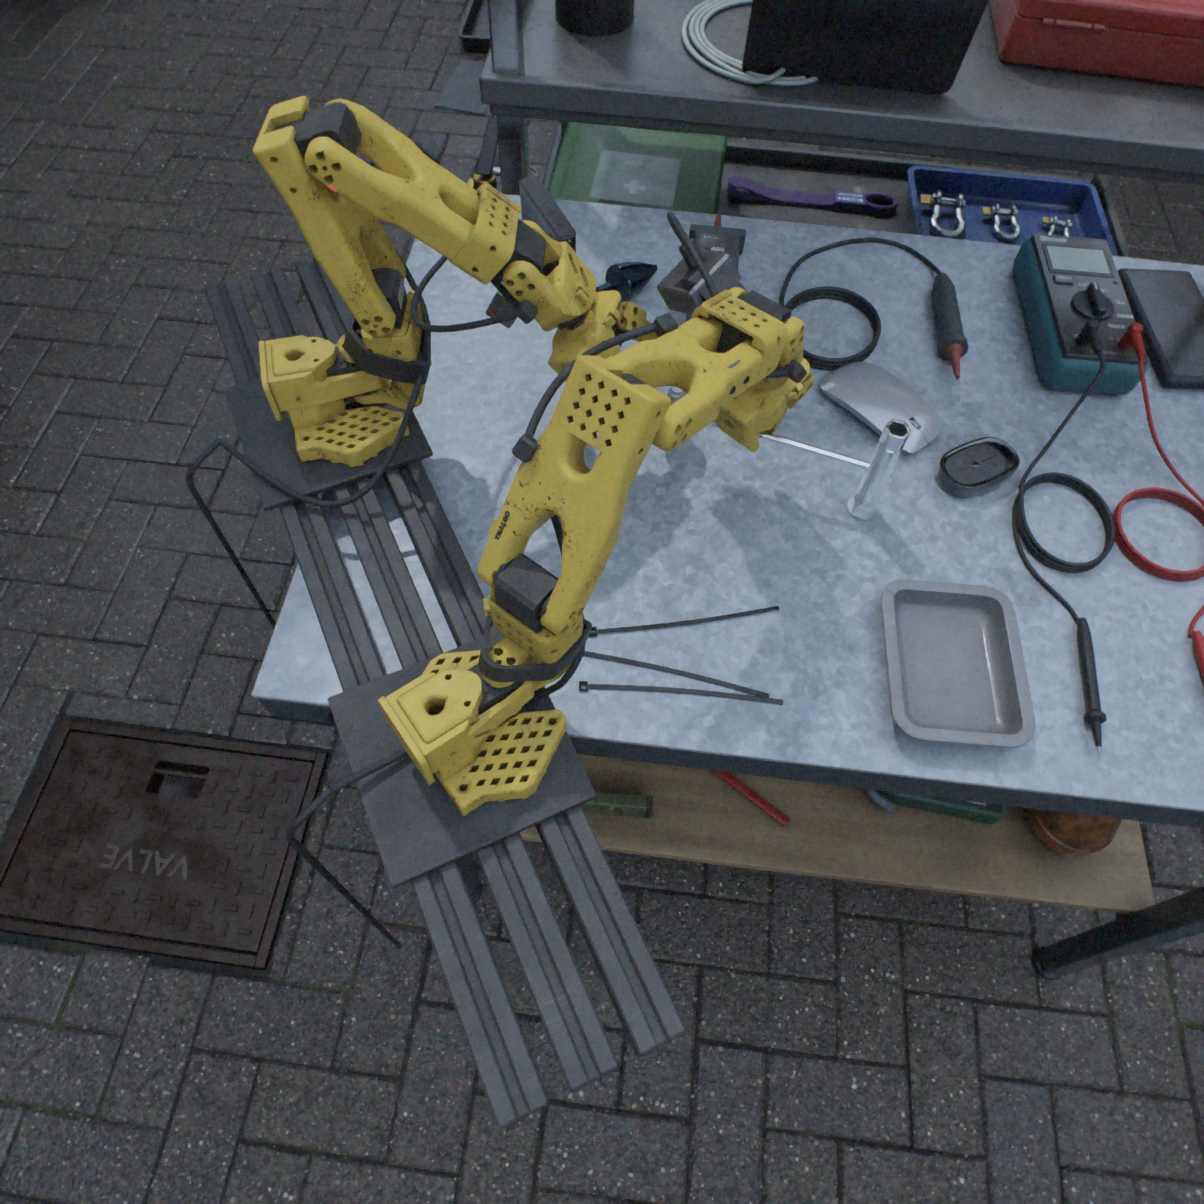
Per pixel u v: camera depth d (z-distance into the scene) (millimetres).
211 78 2475
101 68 2494
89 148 2294
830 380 782
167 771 1421
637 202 1249
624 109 905
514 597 482
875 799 1117
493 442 751
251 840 1366
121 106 2394
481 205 551
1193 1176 1158
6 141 2301
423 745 496
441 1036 1229
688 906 1328
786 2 869
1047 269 820
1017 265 863
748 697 630
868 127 890
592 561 458
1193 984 1285
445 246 549
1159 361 808
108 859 1345
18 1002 1236
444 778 536
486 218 549
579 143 1321
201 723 1462
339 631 619
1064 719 629
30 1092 1178
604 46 978
